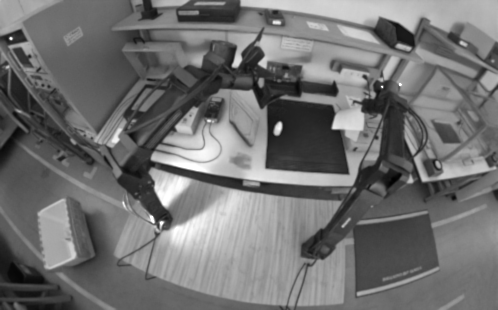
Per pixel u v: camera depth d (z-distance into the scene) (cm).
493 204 75.5
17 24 35.3
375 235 106.3
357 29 80.0
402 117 35.9
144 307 69.4
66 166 146.4
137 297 74.2
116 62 95.3
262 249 48.2
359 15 83.4
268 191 147.2
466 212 89.0
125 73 105.5
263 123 92.3
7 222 76.4
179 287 86.0
